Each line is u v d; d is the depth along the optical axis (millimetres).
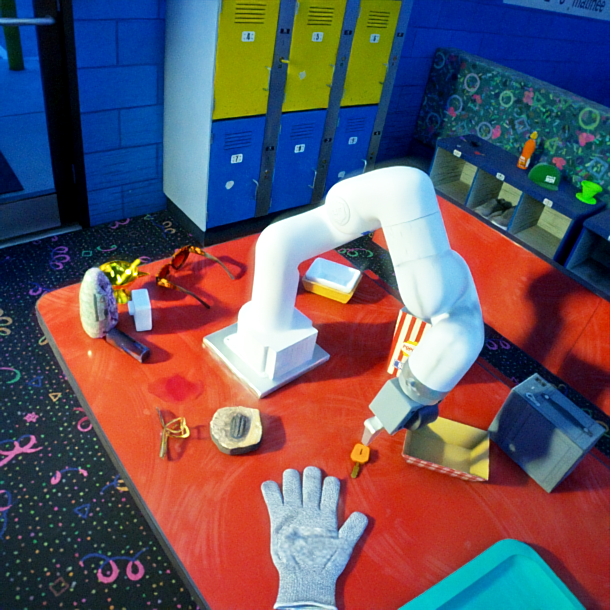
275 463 847
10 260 2292
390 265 2771
